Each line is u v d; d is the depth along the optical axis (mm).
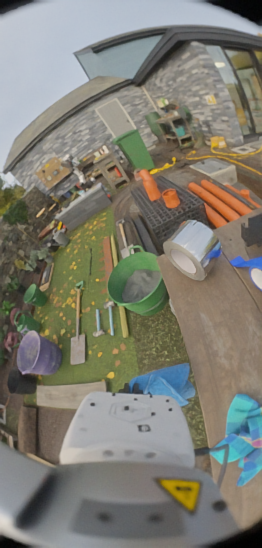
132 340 1233
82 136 4486
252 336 235
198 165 2331
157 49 917
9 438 928
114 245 2026
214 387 224
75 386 1168
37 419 1151
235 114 1503
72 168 4433
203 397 223
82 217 3166
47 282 2532
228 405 187
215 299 326
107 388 1057
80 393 1105
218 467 107
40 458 779
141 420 92
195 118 2441
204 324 310
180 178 2285
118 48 1936
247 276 305
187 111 2438
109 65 2692
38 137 4033
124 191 3089
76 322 1620
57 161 5032
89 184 4897
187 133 3269
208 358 265
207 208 1380
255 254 316
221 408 191
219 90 1186
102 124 4228
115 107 3756
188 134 3164
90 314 1641
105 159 2895
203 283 364
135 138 2552
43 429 1044
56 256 2993
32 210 4871
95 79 3990
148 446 54
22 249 3834
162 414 101
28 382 1340
